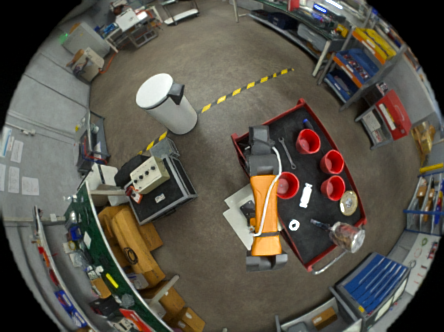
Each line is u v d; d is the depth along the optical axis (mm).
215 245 1493
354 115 1373
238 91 1620
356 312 504
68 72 1322
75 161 1397
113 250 1166
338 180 566
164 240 1578
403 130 587
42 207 671
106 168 1531
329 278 1233
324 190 582
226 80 1659
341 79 1237
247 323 1308
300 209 651
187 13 1862
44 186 789
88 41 1380
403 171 1114
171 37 1972
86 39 1254
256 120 1556
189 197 1347
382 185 1219
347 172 605
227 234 1488
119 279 779
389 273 513
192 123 1565
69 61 1245
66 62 1135
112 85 2049
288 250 1377
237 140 705
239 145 708
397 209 1097
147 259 1111
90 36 1274
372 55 638
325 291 1210
